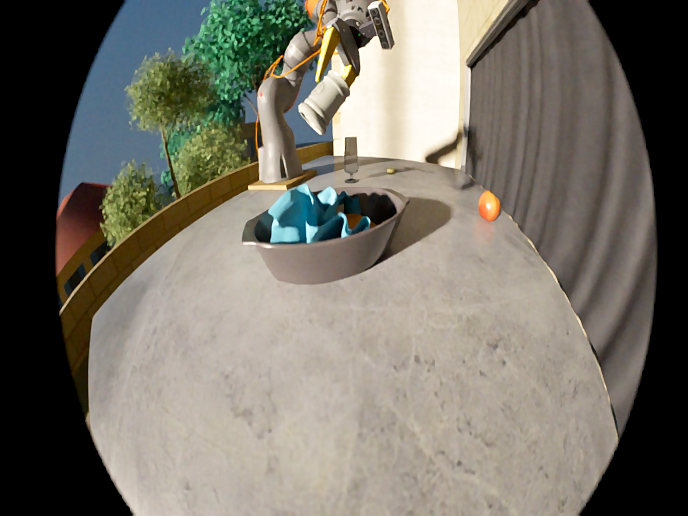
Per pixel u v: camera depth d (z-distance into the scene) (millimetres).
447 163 1883
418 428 139
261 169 884
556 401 100
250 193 789
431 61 1474
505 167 600
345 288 298
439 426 136
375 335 229
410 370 189
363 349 214
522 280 284
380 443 132
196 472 74
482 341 202
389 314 255
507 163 581
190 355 174
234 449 109
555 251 281
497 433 112
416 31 1369
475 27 763
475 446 111
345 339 225
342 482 106
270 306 264
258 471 101
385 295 284
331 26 226
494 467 88
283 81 680
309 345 217
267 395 162
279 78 665
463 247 387
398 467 113
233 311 249
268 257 258
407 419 147
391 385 177
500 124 609
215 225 521
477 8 632
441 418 142
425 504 84
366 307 266
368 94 1865
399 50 1533
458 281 300
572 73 117
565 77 149
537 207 374
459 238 420
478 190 815
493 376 162
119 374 85
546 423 90
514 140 493
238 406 145
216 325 223
